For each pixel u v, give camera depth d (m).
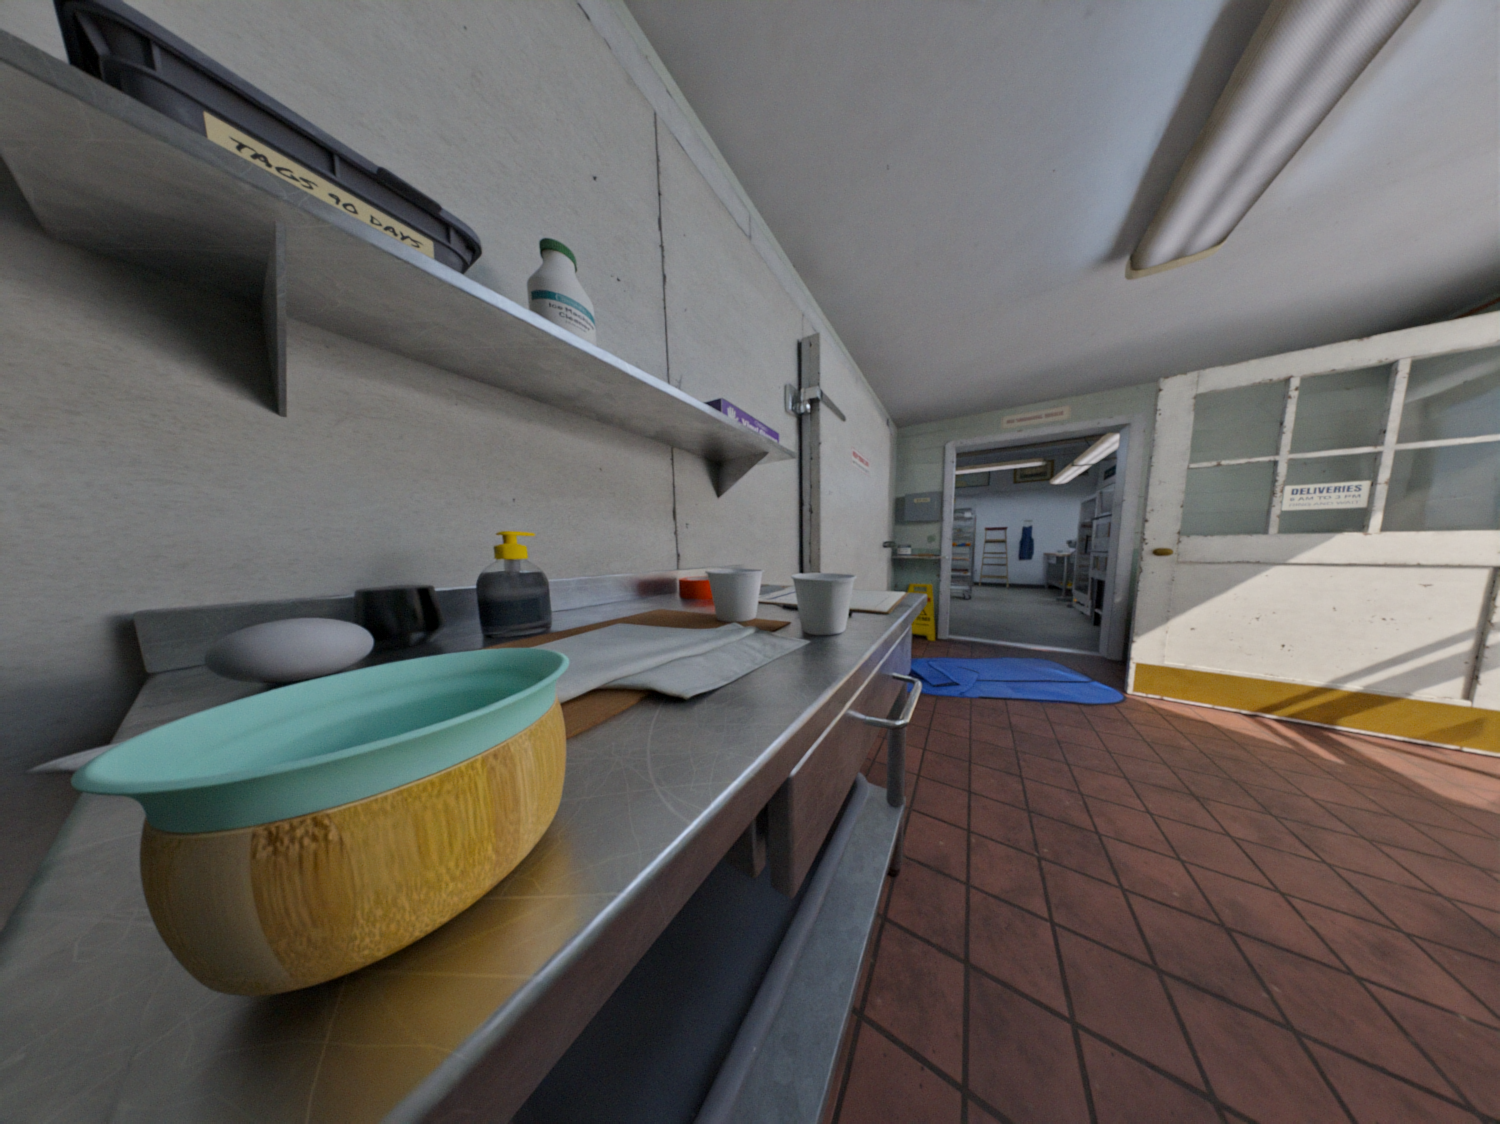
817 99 0.698
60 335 0.233
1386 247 1.050
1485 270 1.139
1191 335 1.484
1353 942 0.599
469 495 0.425
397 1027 0.066
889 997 0.528
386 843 0.068
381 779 0.068
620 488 0.605
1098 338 1.502
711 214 0.774
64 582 0.237
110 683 0.251
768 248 0.981
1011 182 0.858
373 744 0.065
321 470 0.328
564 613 0.489
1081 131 0.753
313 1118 0.056
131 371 0.253
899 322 1.390
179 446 0.269
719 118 0.728
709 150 0.761
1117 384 1.929
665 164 0.659
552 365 0.390
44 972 0.075
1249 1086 0.440
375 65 0.346
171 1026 0.066
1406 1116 0.416
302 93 0.311
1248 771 1.055
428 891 0.074
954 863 0.752
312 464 0.324
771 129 0.747
